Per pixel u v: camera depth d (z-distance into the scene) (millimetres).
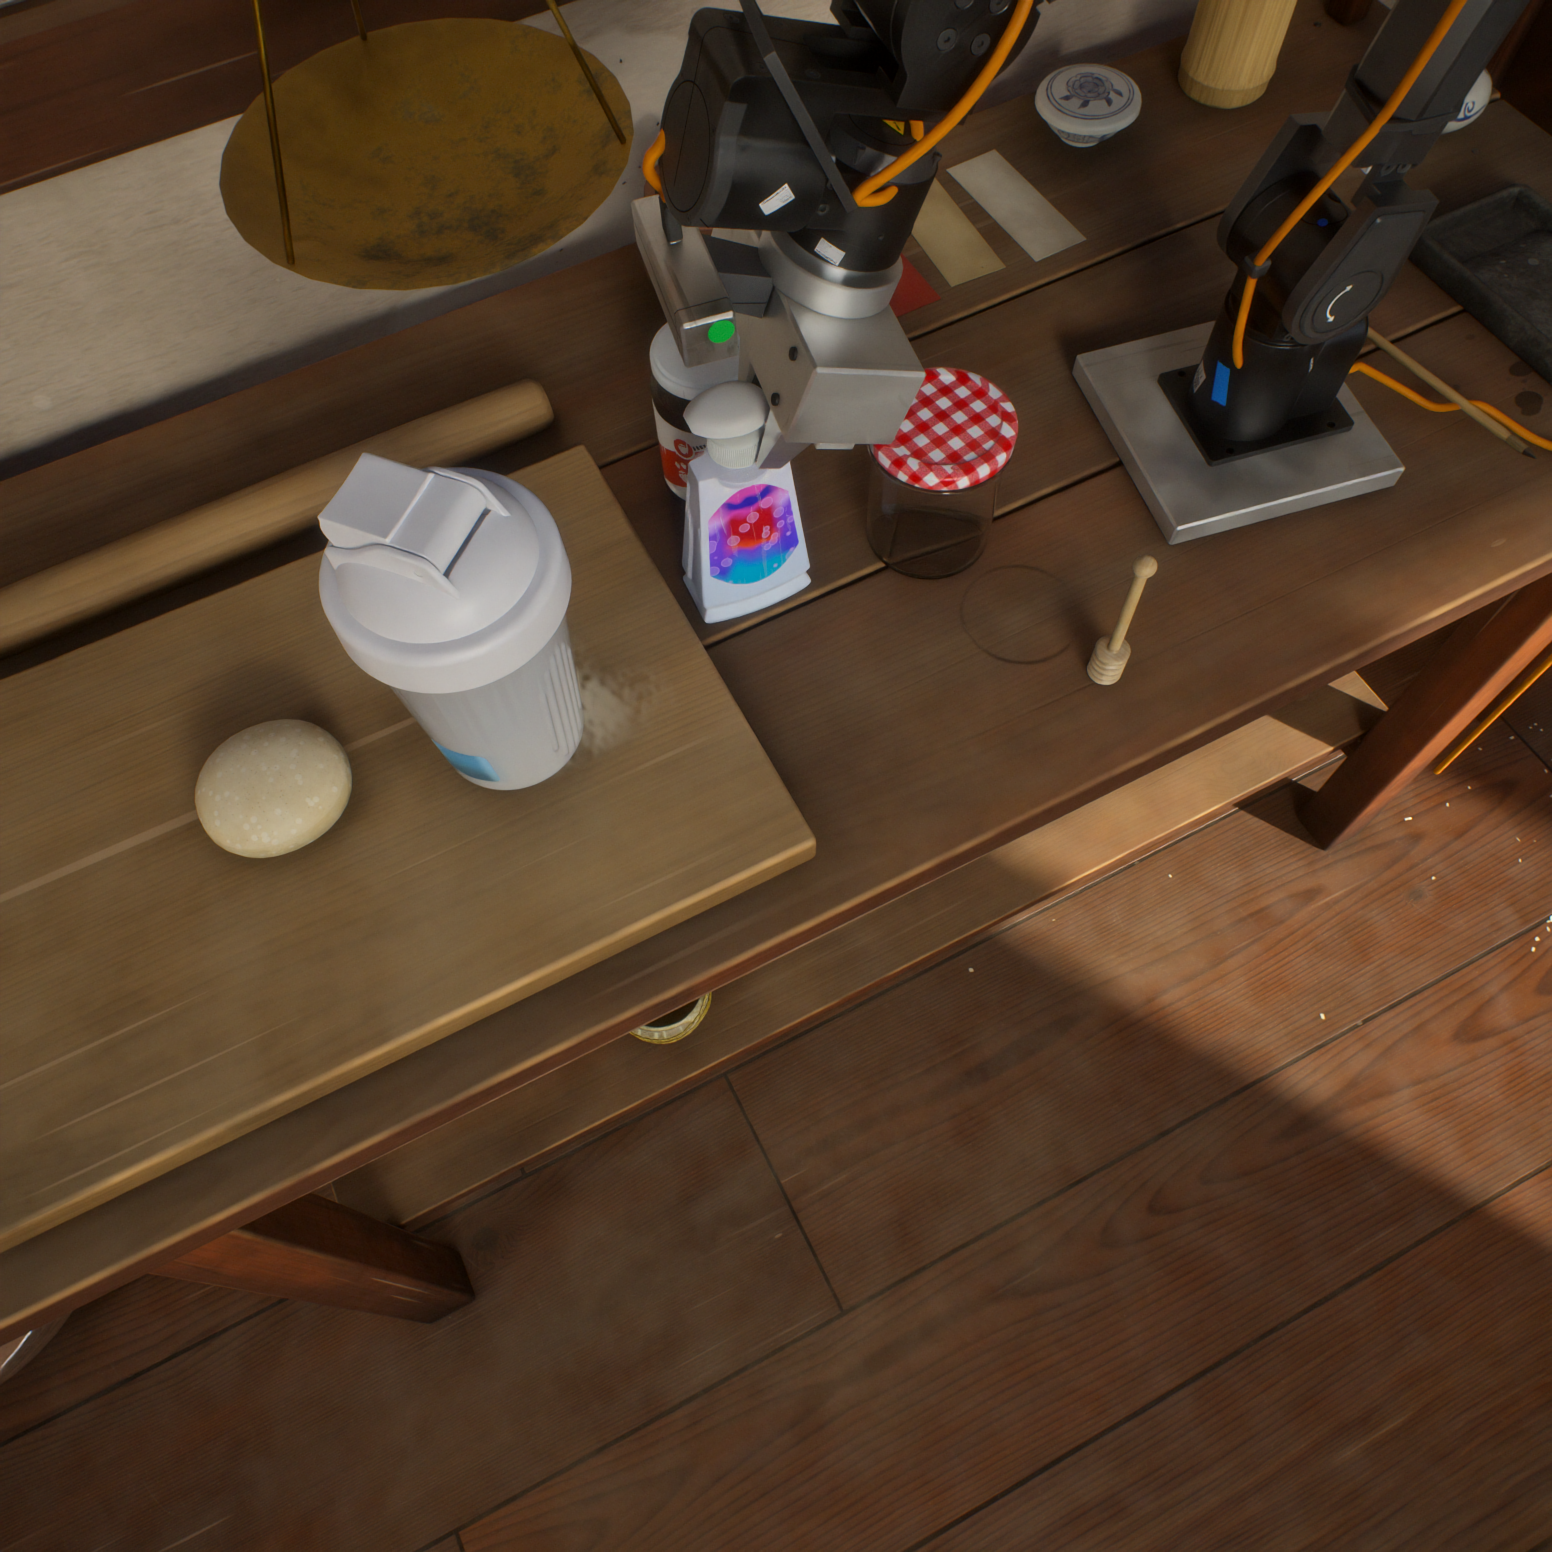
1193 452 782
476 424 801
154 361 875
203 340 879
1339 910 1422
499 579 523
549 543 546
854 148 505
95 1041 617
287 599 739
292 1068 606
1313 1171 1291
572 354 872
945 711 723
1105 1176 1298
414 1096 632
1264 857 1456
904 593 764
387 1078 637
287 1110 613
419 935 635
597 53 842
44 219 763
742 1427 1205
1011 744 711
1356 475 767
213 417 860
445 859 654
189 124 743
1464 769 1497
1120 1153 1308
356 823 667
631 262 913
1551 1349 1204
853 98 477
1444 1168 1286
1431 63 575
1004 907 1233
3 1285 599
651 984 654
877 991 1402
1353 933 1408
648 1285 1269
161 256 816
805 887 676
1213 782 1286
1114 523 781
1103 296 874
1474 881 1431
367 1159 640
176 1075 607
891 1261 1269
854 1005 1397
